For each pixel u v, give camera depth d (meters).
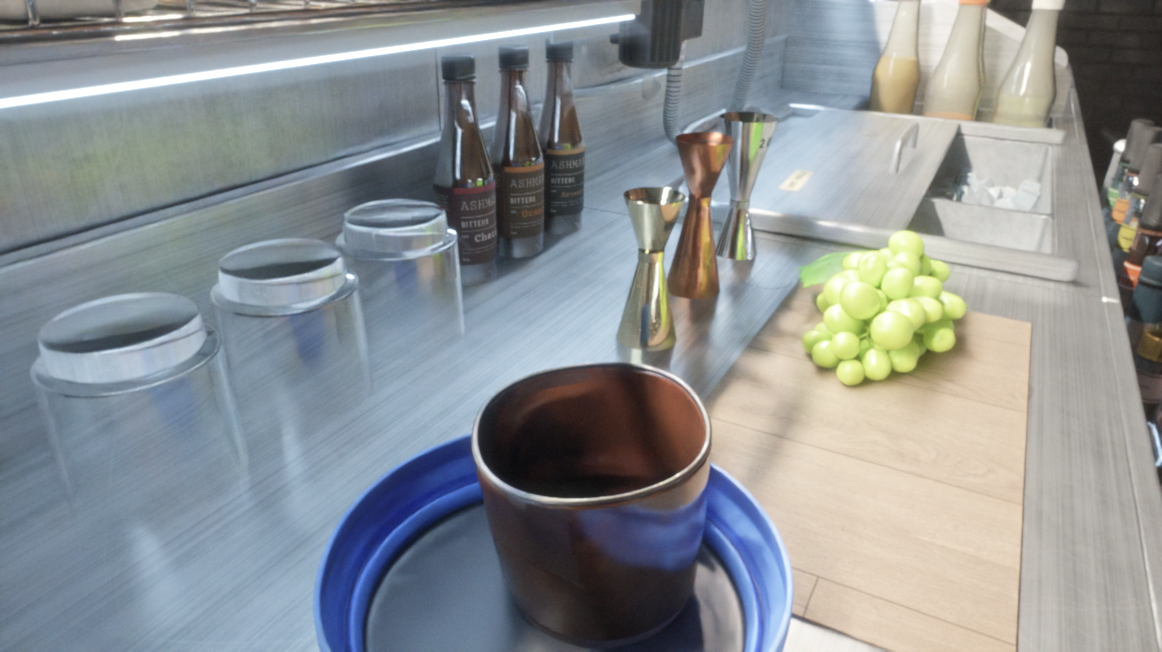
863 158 0.968
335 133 0.585
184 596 0.325
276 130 0.537
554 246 0.716
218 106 0.494
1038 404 0.475
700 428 0.297
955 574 0.341
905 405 0.468
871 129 1.131
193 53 0.245
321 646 0.262
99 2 0.225
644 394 0.330
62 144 0.417
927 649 0.303
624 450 0.345
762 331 0.557
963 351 0.534
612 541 0.263
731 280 0.648
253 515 0.371
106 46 0.214
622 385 0.333
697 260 0.604
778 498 0.386
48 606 0.319
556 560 0.270
